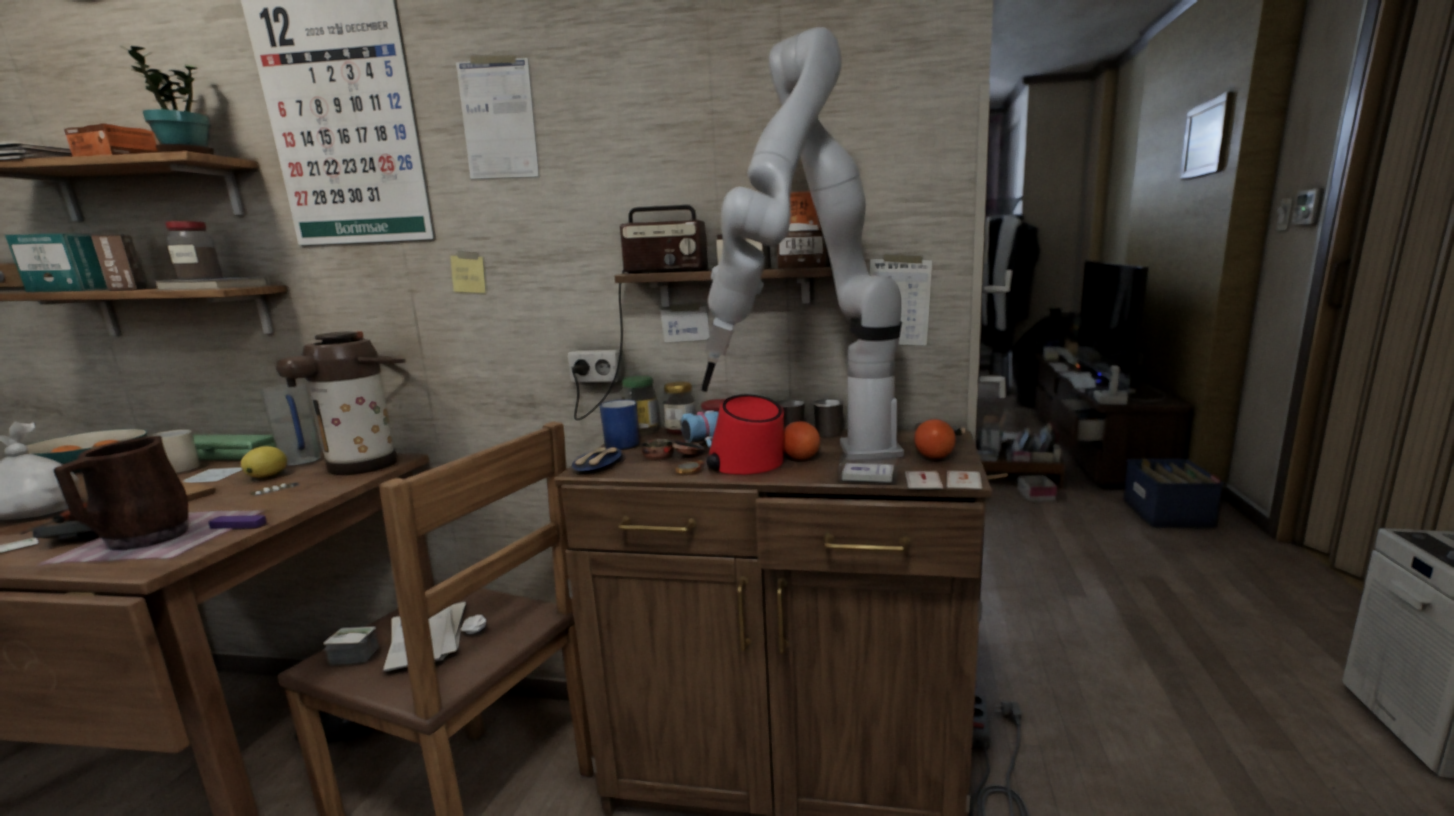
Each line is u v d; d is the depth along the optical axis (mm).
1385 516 2244
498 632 1459
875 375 1308
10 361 1937
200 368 1838
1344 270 2442
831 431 1504
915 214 1425
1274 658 2004
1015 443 3591
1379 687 1723
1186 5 3326
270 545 1360
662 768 1448
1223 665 1979
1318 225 2520
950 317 1471
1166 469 3059
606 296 1589
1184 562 2603
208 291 1571
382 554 1909
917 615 1247
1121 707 1819
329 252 1678
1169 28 3557
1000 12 3430
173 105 1561
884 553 1170
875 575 1233
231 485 1560
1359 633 1796
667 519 1273
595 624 1367
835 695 1325
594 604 1355
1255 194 2835
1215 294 2993
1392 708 1682
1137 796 1531
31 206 1783
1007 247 4735
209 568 1241
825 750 1365
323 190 1628
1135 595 2379
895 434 1358
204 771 1261
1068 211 5038
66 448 1739
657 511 1272
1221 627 2169
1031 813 1496
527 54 1467
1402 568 1655
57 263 1676
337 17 1508
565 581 1498
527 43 1461
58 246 1664
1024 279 4829
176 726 1151
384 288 1680
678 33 1404
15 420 1994
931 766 1333
